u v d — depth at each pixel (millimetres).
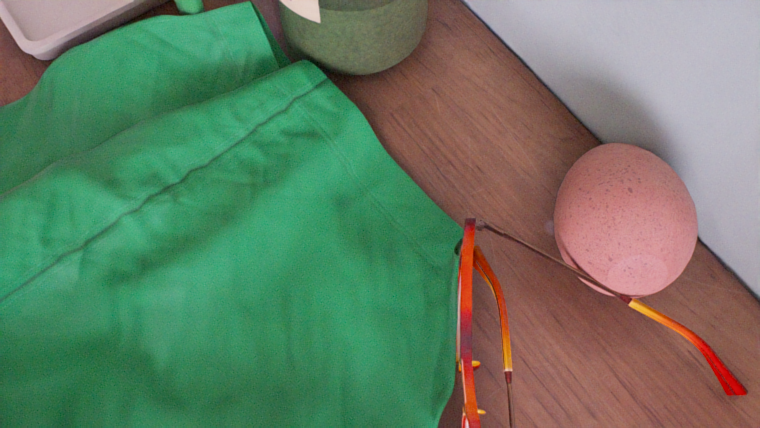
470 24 439
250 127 392
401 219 381
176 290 354
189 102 401
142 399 335
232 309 360
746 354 352
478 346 355
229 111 388
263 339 354
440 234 376
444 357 340
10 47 434
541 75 423
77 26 417
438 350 346
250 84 397
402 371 345
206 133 383
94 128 391
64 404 340
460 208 386
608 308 362
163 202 367
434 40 434
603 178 330
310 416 330
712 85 319
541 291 366
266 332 356
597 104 393
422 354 348
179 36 401
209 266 358
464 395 306
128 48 397
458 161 399
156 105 394
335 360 346
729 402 342
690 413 340
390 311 357
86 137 391
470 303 316
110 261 364
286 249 373
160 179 370
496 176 395
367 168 393
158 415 331
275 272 369
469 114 412
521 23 412
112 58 396
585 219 328
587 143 403
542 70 419
